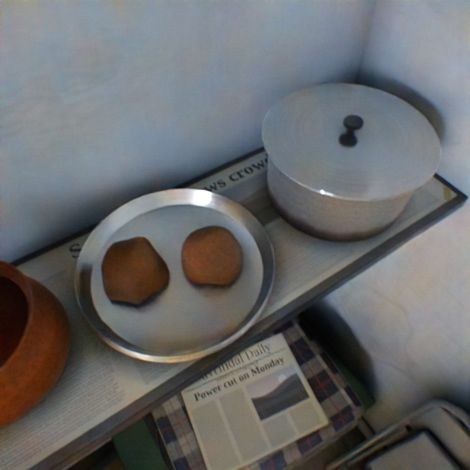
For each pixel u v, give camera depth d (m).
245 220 0.628
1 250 0.586
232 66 0.593
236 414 1.048
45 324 0.441
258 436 1.017
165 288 0.566
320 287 0.584
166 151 0.637
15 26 0.400
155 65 0.520
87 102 0.501
